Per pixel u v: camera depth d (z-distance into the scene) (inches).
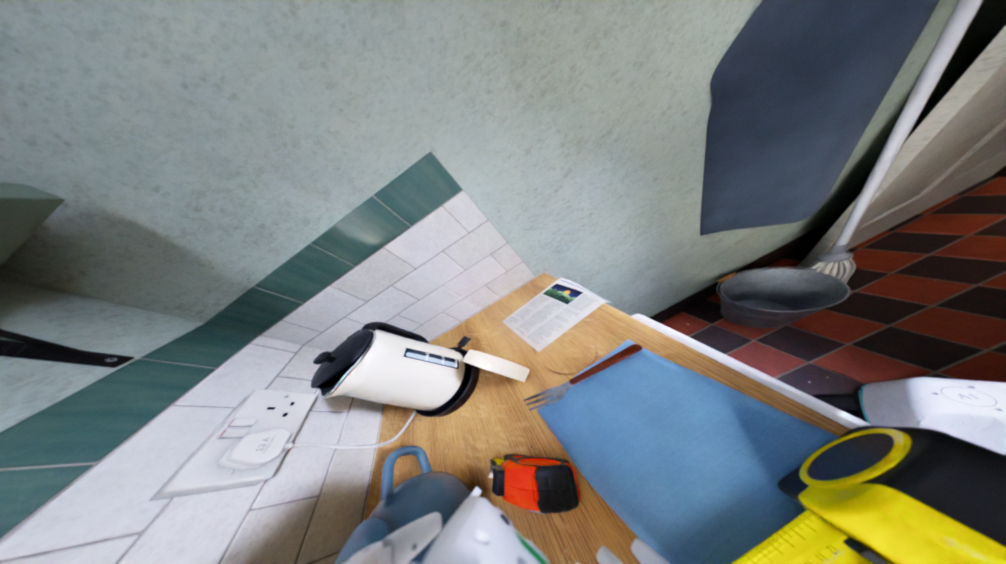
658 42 11.25
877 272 30.36
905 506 3.47
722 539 5.67
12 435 7.06
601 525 6.97
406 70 9.14
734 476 6.29
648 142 14.98
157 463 8.54
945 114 17.47
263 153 9.48
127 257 10.41
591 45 10.49
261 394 11.84
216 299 13.03
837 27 11.19
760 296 34.67
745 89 14.04
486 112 10.98
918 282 27.58
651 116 13.80
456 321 21.40
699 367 8.65
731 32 12.00
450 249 15.53
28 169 7.87
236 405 11.58
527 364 13.36
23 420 7.38
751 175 18.21
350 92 9.07
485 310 20.90
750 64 13.03
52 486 6.89
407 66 9.07
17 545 5.99
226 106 8.31
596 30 10.17
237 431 10.00
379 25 8.15
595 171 15.21
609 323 12.40
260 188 10.23
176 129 8.31
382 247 13.89
